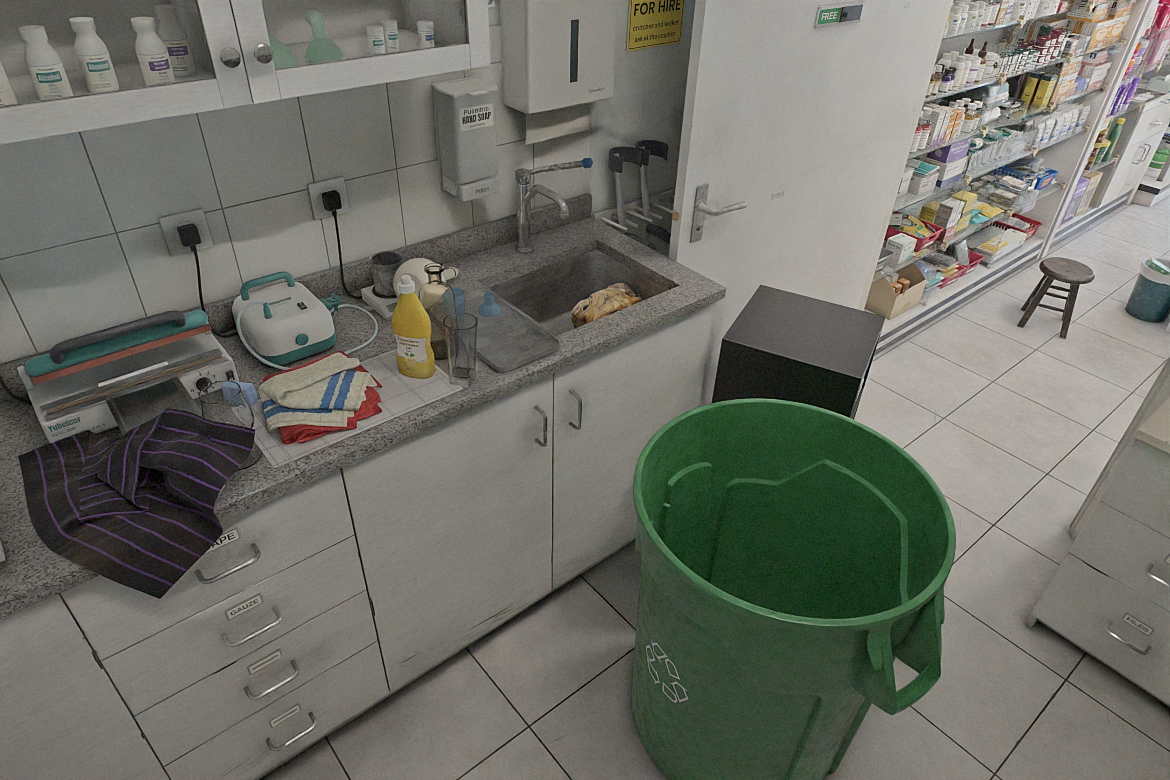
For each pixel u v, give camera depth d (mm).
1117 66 3581
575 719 1924
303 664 1590
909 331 3465
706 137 1898
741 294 2324
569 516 1985
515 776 1803
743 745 1561
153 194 1466
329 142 1642
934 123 2773
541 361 1629
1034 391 3159
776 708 1459
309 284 1755
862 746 1892
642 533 1482
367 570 1580
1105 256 4240
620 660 2066
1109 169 4365
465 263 1983
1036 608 2134
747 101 1920
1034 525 2532
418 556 1665
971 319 3624
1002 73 2868
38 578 1125
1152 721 1973
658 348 1883
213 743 1528
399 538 1597
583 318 1936
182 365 1456
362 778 1788
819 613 1960
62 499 1240
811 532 1876
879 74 2184
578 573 2289
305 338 1569
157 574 1224
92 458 1331
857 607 1812
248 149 1541
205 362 1465
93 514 1200
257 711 1570
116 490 1249
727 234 2138
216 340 1536
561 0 1716
